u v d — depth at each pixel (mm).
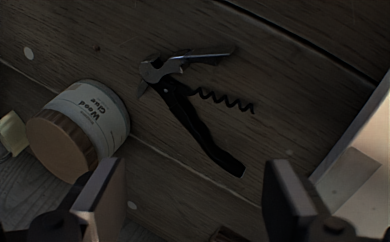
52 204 427
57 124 253
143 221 420
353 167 153
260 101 232
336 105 203
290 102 220
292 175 95
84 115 266
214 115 260
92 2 246
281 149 248
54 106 267
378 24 159
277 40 198
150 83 252
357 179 156
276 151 251
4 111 427
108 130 281
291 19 185
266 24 197
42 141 277
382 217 161
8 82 377
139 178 364
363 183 155
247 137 257
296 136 234
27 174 447
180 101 264
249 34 204
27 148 458
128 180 377
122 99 298
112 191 98
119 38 257
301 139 233
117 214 104
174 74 254
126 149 342
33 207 417
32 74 342
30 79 351
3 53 345
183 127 284
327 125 216
